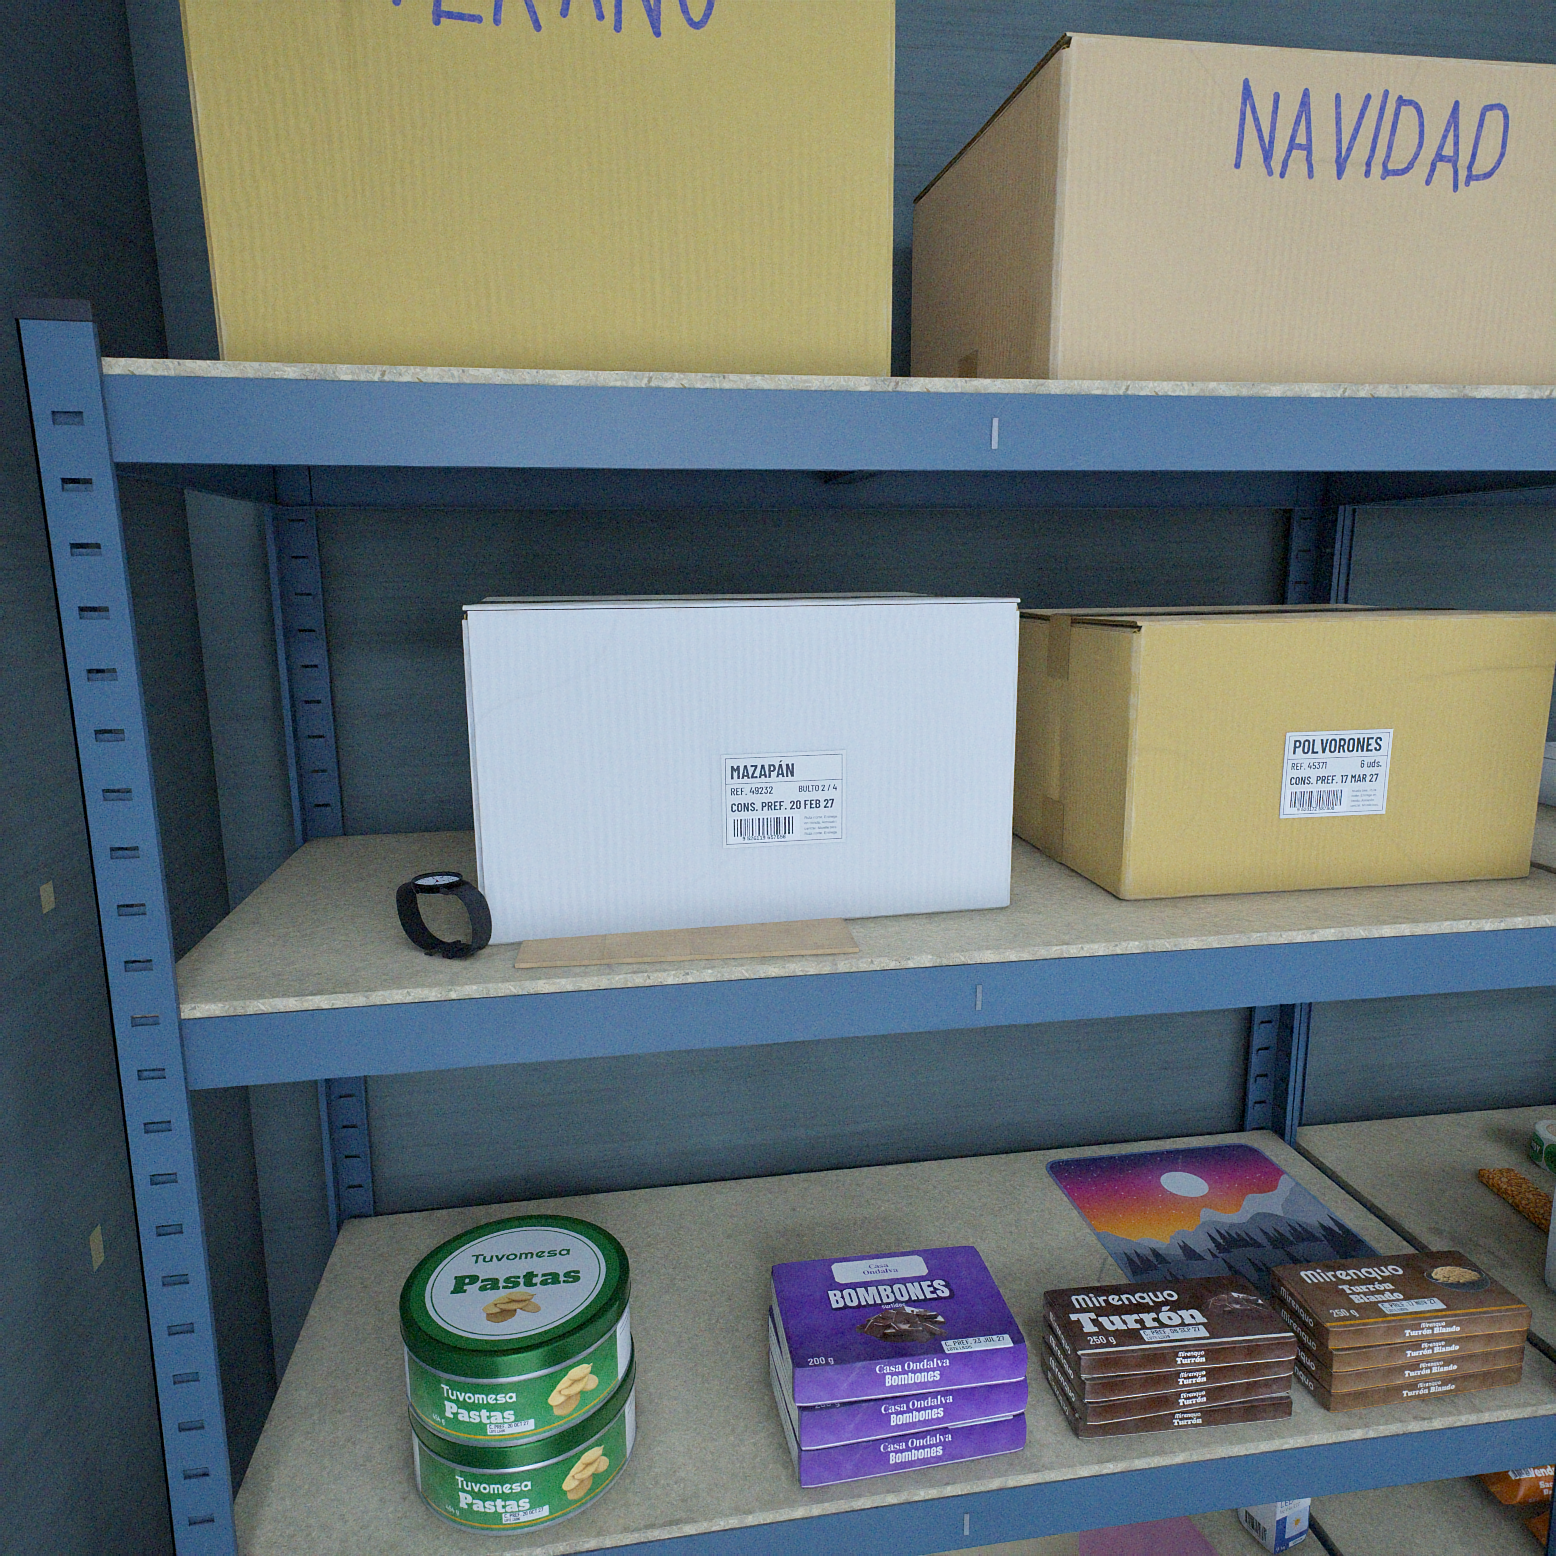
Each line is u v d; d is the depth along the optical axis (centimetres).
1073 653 101.5
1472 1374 100.8
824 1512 89.4
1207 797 93.7
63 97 92.1
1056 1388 99.9
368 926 89.6
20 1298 77.8
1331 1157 140.6
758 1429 96.9
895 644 86.5
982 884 91.5
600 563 122.4
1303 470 79.6
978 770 89.5
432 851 113.5
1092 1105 145.6
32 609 82.7
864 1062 139.1
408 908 84.6
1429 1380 99.9
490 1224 100.7
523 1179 134.5
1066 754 103.9
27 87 86.2
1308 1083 150.5
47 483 66.0
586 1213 129.3
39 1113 81.0
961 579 129.5
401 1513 88.9
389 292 73.1
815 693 85.7
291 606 116.0
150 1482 98.1
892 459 74.4
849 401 73.3
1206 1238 123.6
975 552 129.2
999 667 88.4
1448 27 126.9
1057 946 83.5
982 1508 91.6
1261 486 130.6
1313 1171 137.4
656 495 119.4
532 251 73.6
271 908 94.7
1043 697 108.5
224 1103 119.0
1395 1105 153.4
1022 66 120.1
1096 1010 84.8
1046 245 81.5
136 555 101.8
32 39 87.4
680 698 83.6
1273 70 80.2
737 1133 138.0
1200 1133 149.1
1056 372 81.5
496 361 74.7
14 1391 76.8
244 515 115.7
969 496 125.1
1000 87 120.1
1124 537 131.8
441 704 122.4
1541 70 83.9
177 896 108.0
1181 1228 125.5
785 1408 95.3
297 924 90.3
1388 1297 101.8
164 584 108.0
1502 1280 116.7
